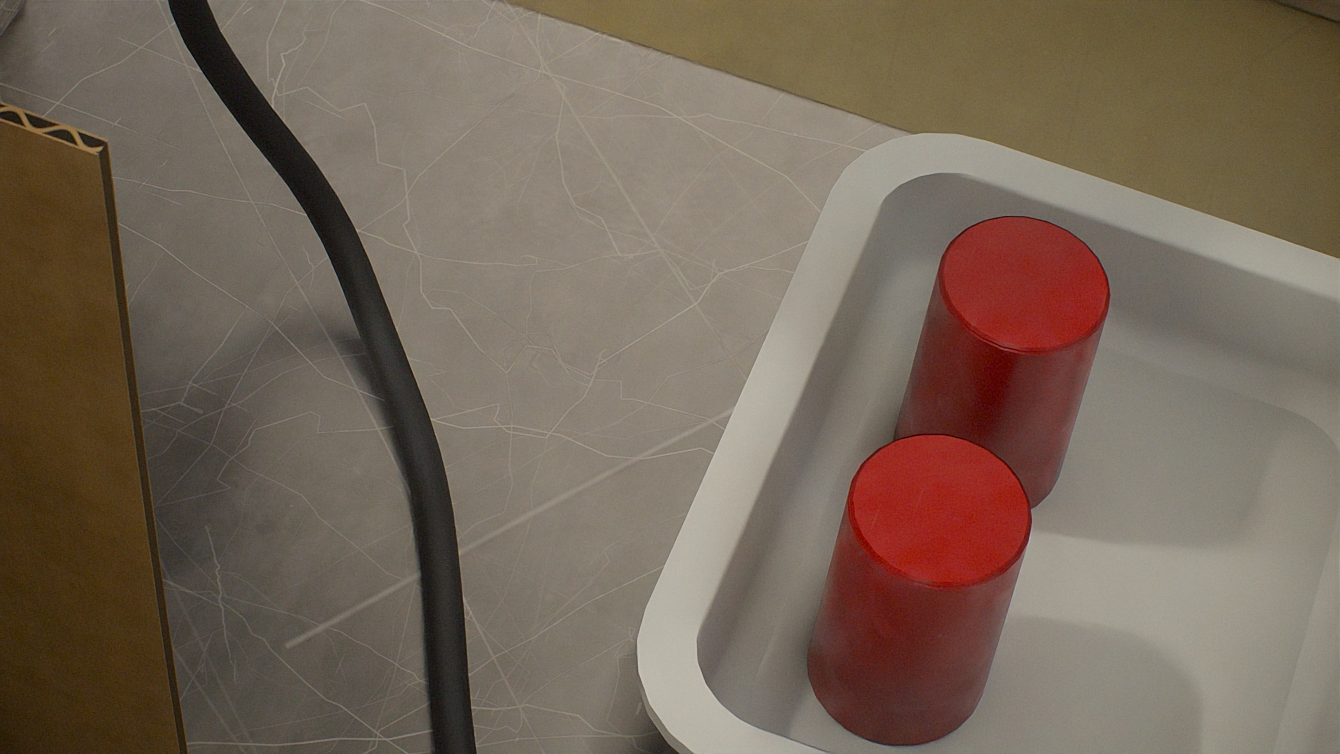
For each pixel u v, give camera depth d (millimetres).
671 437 570
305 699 528
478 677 533
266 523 551
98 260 362
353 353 577
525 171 609
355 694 529
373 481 558
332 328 580
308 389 571
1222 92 1848
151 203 597
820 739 527
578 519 557
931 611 489
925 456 499
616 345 583
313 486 557
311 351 576
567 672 536
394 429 566
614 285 592
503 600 544
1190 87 1848
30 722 480
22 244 366
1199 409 580
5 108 348
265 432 564
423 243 595
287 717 525
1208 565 557
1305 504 567
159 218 595
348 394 571
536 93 623
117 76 618
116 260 363
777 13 1860
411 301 586
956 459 499
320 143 610
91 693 461
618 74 628
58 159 348
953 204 584
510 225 600
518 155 612
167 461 558
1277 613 551
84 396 389
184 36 548
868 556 487
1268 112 1840
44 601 441
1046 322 519
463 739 517
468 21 635
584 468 564
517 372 577
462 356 578
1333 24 1895
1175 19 1885
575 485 561
